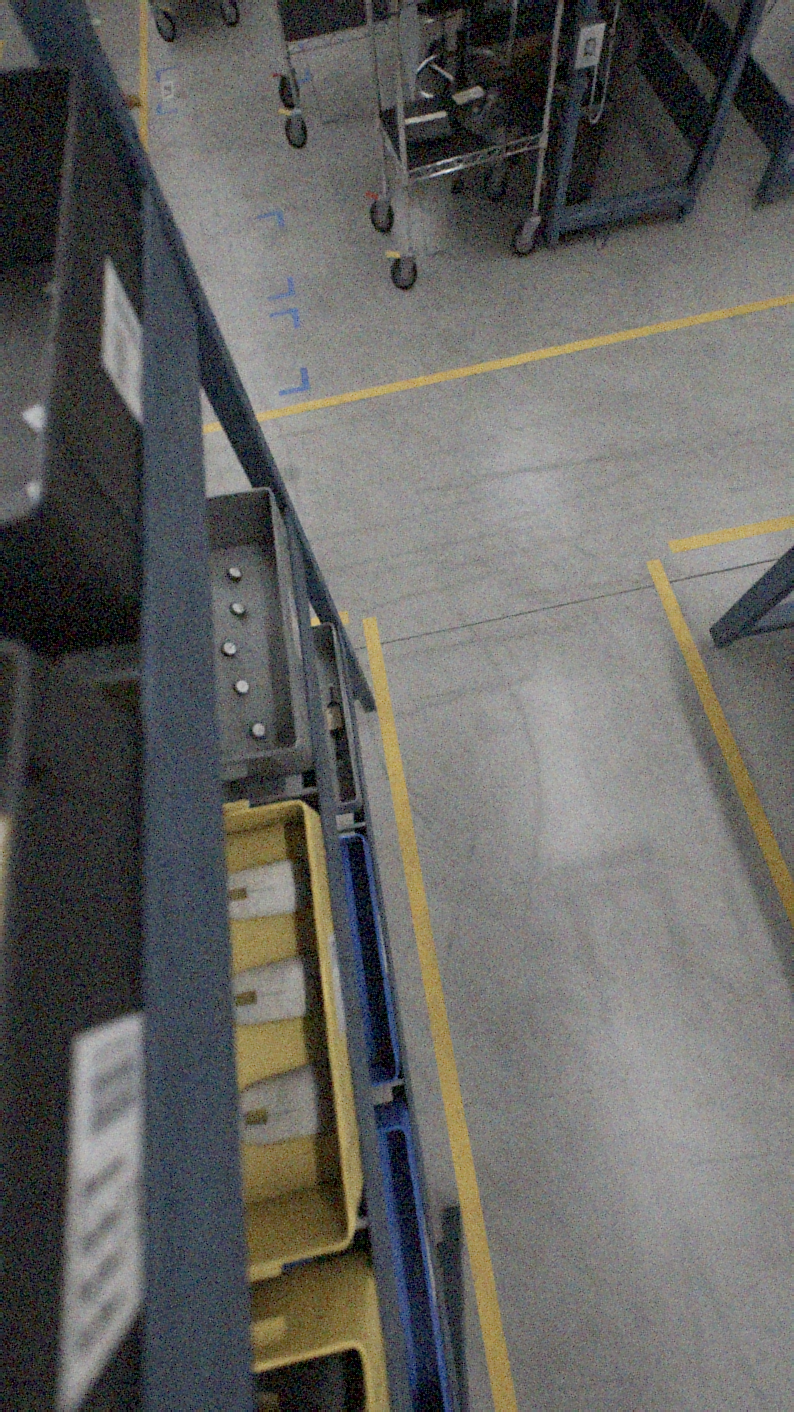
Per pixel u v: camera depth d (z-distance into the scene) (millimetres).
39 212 379
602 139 1977
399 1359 472
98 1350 155
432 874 1435
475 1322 1121
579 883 1395
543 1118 1231
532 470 1865
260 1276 408
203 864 282
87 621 268
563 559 1732
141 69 3096
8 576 225
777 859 1372
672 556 1701
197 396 441
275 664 683
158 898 227
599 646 1618
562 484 1834
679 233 2215
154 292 372
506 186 2321
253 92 2899
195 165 2706
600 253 2216
